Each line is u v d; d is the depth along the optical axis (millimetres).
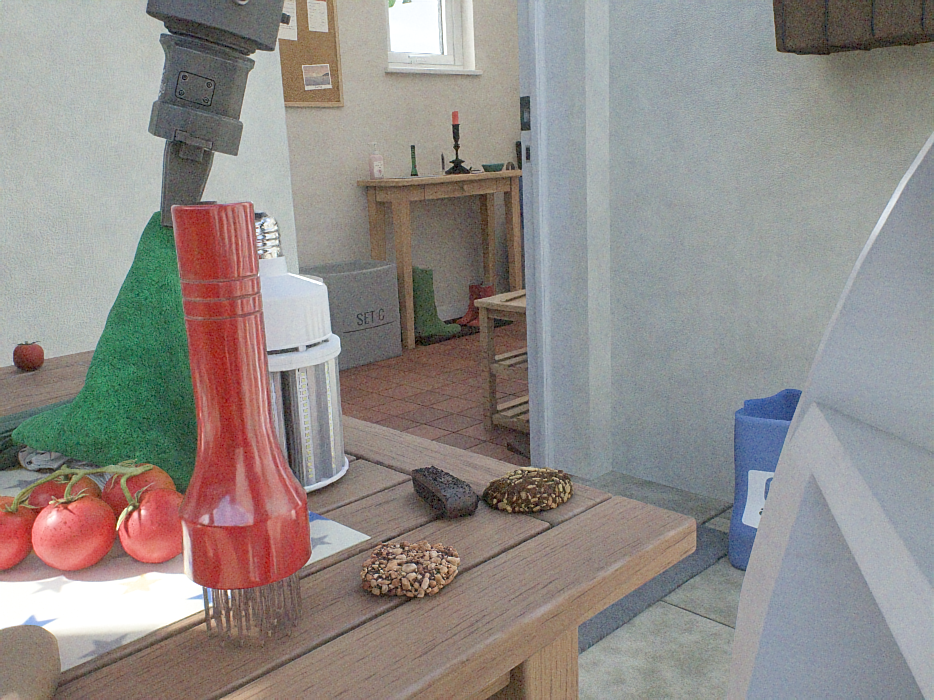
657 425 2502
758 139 2145
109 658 416
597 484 2544
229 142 611
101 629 438
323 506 576
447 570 460
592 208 2427
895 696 208
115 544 533
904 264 212
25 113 1395
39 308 1444
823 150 2043
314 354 577
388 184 4148
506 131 5039
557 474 573
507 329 4678
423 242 4699
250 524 394
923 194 207
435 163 4691
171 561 507
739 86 2154
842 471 183
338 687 383
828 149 2035
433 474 574
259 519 396
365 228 4417
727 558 2075
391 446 683
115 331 604
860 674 209
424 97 4582
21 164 1400
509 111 5036
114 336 602
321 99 4130
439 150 4699
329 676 391
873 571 151
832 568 204
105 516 498
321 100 4131
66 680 402
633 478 2577
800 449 215
